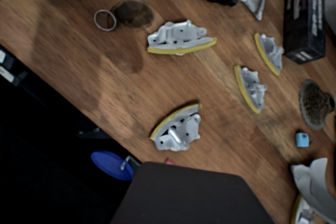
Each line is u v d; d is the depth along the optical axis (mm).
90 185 1057
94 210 1048
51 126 1007
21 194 916
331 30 657
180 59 366
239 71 420
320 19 502
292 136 493
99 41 302
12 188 904
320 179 507
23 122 955
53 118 1015
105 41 307
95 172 1076
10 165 910
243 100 429
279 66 492
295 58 518
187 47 328
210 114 383
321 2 515
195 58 382
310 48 469
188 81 369
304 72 552
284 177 461
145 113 323
